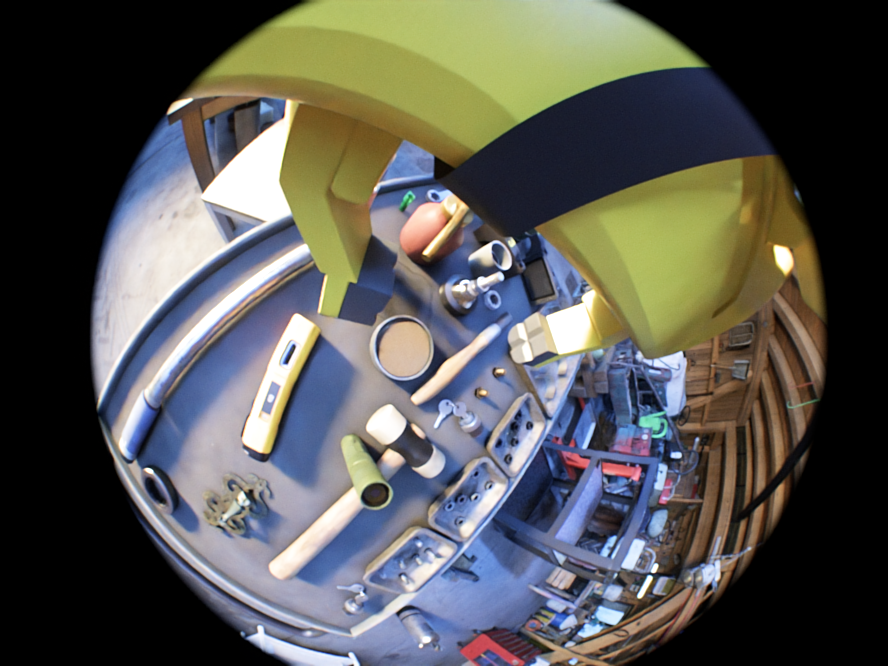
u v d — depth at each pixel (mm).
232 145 330
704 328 56
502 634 856
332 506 167
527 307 427
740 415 1717
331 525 150
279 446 158
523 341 89
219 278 133
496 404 344
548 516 1783
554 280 379
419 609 773
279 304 179
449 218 217
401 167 1208
